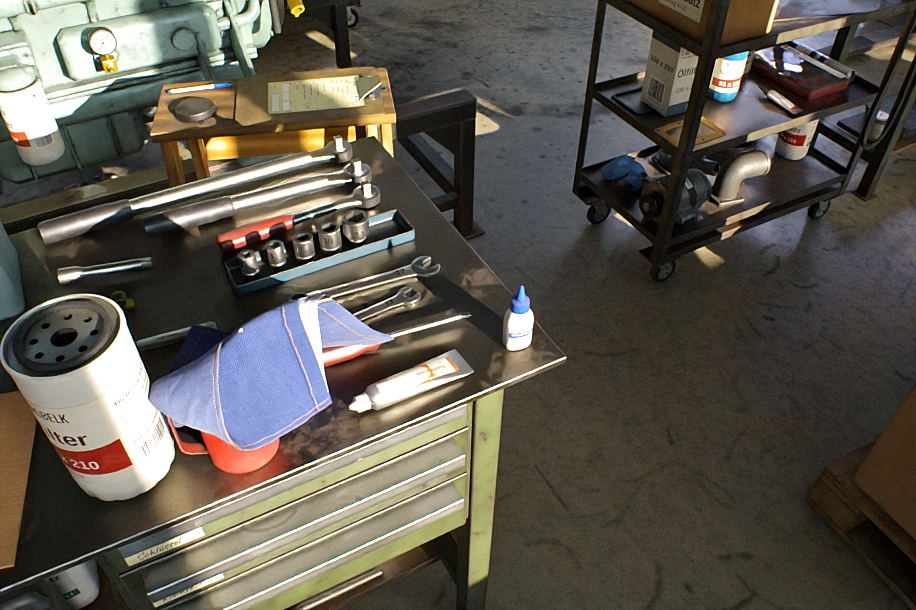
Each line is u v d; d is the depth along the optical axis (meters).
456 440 1.027
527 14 3.898
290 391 0.750
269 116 1.590
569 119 3.102
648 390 2.040
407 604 1.595
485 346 0.947
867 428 1.951
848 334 2.206
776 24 1.928
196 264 1.056
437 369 0.896
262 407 0.745
